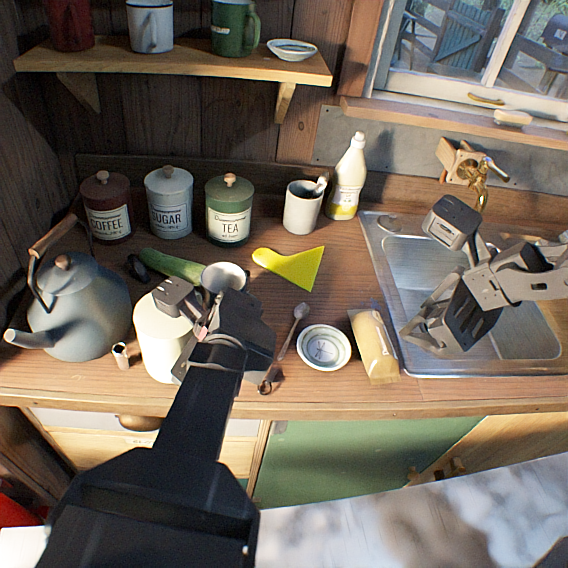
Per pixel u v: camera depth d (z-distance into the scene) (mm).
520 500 574
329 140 932
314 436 791
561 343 757
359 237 937
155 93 838
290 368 668
